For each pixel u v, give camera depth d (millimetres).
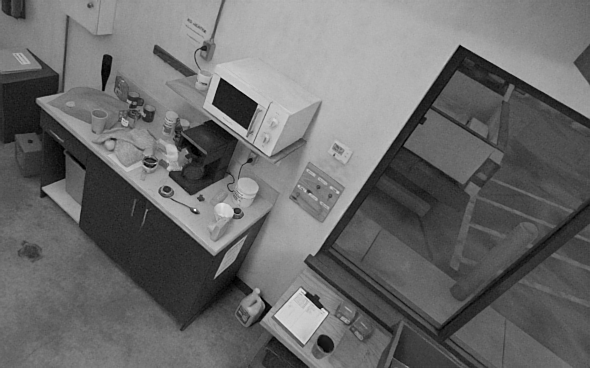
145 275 2535
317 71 2058
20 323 2257
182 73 2510
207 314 2753
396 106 1912
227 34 2260
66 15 2878
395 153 2089
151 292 2572
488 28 1609
